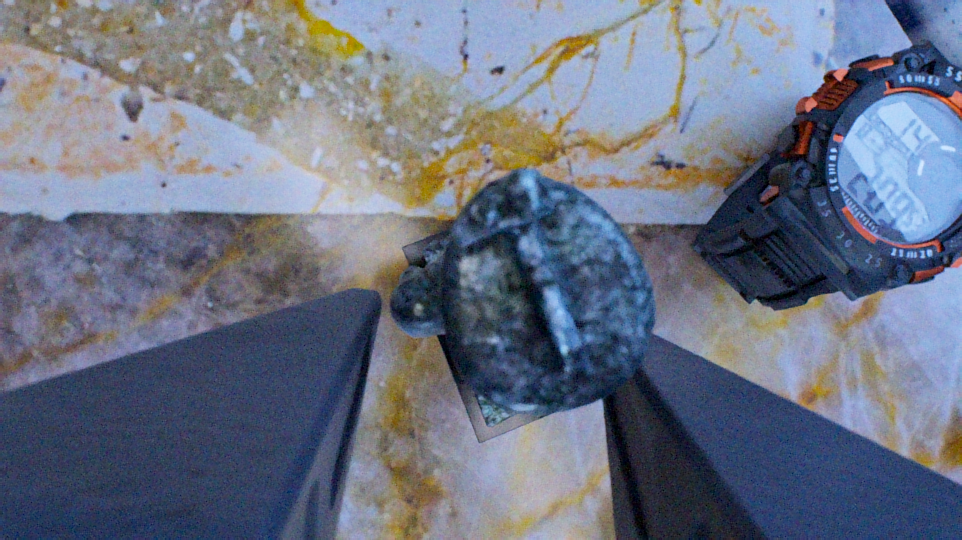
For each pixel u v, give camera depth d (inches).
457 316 2.62
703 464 2.36
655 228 9.31
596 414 9.34
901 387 9.58
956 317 9.60
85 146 8.85
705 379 3.17
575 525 9.37
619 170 9.26
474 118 9.12
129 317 8.94
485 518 9.29
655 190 9.30
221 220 8.97
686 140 9.30
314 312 3.37
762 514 2.05
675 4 9.24
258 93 8.95
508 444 9.28
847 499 2.21
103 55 8.83
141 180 8.90
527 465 9.30
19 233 8.83
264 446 2.06
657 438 2.77
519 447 9.29
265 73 8.95
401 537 9.23
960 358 9.62
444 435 9.23
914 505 2.23
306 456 2.07
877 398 9.56
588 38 9.18
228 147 8.95
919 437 9.62
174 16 8.86
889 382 9.57
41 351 8.89
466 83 9.11
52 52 8.79
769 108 9.35
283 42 8.95
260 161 8.98
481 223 2.39
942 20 19.85
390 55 9.04
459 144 9.12
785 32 9.34
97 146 8.86
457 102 9.11
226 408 2.27
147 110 8.88
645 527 2.89
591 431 9.34
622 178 9.26
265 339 2.93
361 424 9.16
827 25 9.37
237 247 9.00
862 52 9.41
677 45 9.25
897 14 20.33
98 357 8.93
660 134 9.28
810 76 9.37
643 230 9.30
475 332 2.62
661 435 2.73
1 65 8.76
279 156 8.99
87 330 8.92
